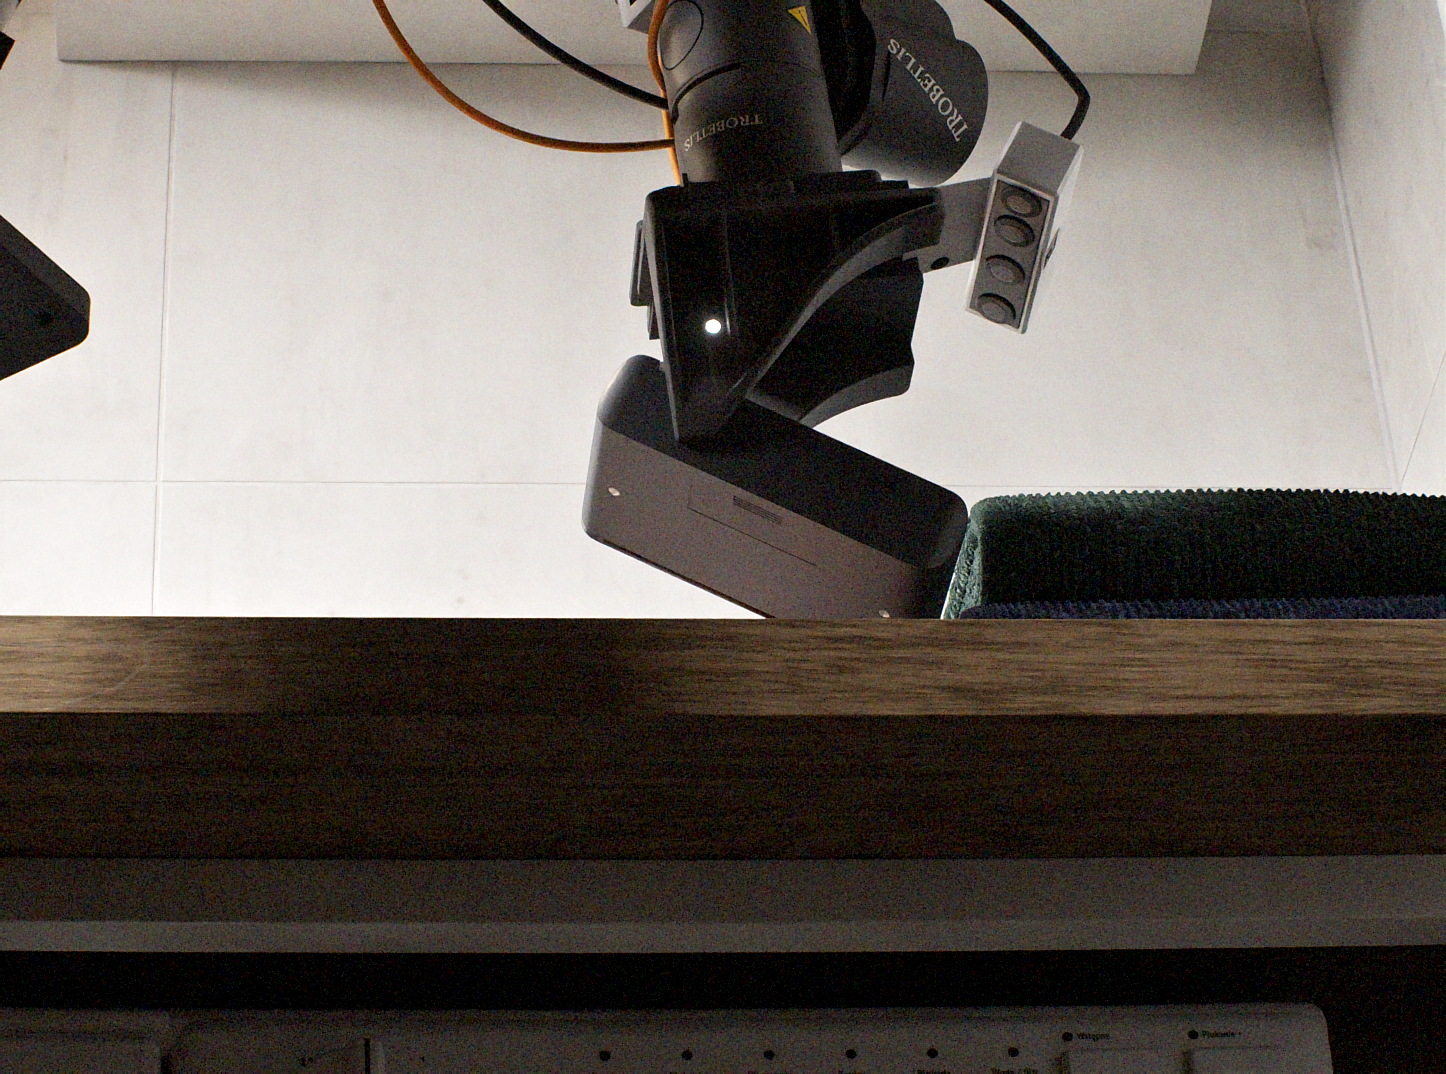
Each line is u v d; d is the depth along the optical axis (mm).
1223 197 2138
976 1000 1406
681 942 1319
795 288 1425
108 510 1965
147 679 1254
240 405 2008
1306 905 1332
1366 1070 1462
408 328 2045
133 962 1359
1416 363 2002
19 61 2130
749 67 1487
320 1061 1293
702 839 1316
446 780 1282
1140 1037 1346
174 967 1363
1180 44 2167
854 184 1454
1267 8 2222
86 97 2119
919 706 1270
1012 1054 1338
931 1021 1345
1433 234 1970
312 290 2054
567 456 2005
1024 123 1463
